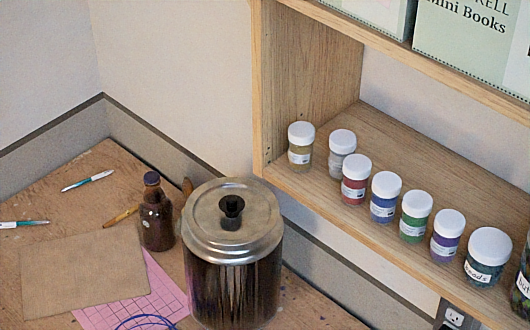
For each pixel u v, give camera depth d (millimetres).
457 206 1126
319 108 1229
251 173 1681
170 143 1876
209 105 1665
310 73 1160
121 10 1728
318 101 1216
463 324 1339
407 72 1205
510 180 1162
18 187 1937
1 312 1653
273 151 1188
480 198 1138
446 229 998
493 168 1175
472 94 820
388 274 1508
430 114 1215
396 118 1275
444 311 1360
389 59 1219
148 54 1740
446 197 1140
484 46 787
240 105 1581
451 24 802
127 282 1705
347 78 1249
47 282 1705
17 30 1707
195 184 1889
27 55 1762
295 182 1166
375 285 1559
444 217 1012
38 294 1682
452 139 1207
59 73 1860
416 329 1533
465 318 1327
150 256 1765
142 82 1824
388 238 1083
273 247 1476
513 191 1148
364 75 1278
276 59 1078
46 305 1661
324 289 1707
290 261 1750
